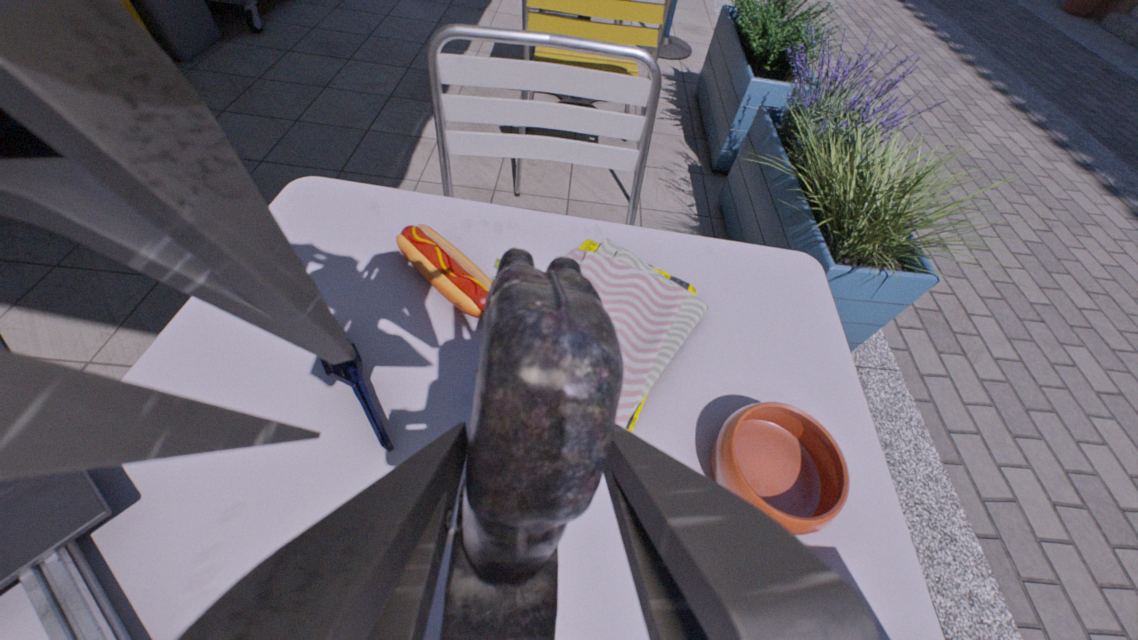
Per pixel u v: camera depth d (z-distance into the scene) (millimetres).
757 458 372
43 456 54
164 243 85
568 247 508
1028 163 2375
